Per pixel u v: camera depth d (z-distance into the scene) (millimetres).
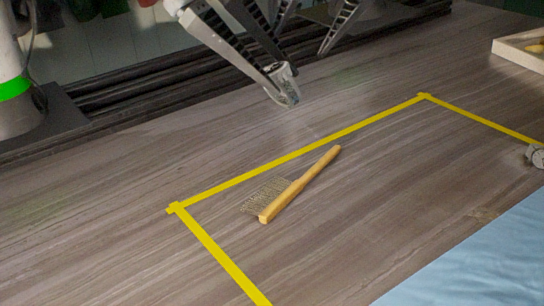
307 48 1152
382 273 616
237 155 864
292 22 1313
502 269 607
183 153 881
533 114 914
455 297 577
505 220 680
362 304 578
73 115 931
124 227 722
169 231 708
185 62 1182
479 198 724
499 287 585
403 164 808
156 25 1865
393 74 1098
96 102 998
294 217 716
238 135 921
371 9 1266
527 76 1046
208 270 640
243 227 705
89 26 1728
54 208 771
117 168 854
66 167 868
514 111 927
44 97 950
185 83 1033
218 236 693
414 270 617
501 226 671
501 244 643
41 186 824
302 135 905
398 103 984
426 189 750
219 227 708
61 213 760
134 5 1785
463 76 1066
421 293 585
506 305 563
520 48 1089
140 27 1832
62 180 835
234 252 664
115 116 942
